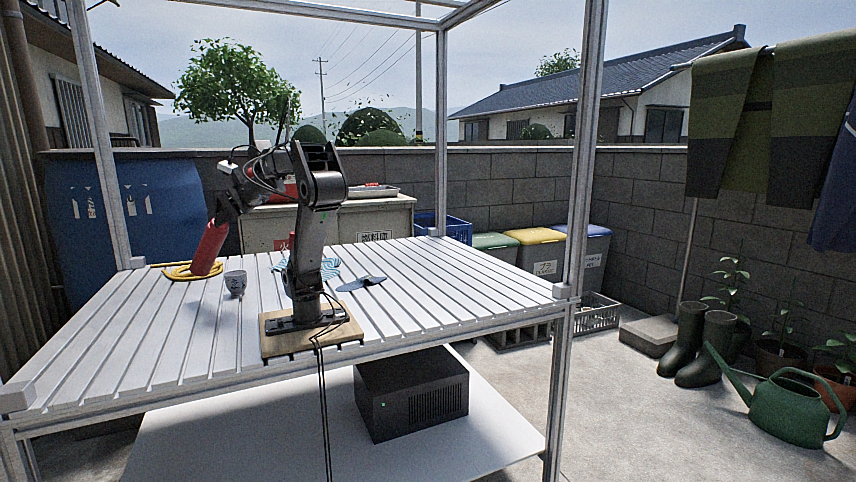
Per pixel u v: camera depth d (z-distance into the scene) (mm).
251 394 1580
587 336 2537
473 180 2813
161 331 924
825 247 1431
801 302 1885
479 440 1329
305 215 776
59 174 1492
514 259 2634
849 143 1352
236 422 1419
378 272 1352
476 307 1056
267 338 860
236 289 1133
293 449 1292
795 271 2030
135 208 1560
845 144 1364
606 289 3206
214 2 1330
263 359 825
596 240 2883
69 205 1498
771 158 1745
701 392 1954
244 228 1806
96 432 1658
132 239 1571
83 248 1533
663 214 2682
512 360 2259
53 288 1874
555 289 1117
